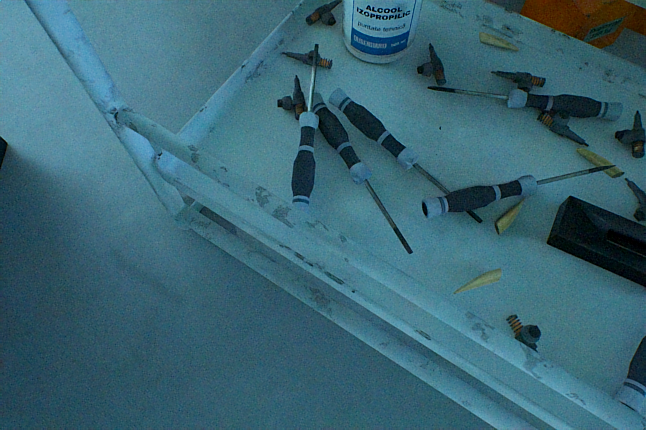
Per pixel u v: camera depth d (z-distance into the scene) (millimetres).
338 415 536
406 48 475
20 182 657
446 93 469
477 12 505
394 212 417
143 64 741
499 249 403
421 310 382
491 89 471
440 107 463
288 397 544
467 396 427
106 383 550
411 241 406
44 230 628
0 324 578
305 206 404
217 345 567
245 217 415
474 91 458
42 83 726
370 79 476
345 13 454
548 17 722
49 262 610
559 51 486
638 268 375
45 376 553
